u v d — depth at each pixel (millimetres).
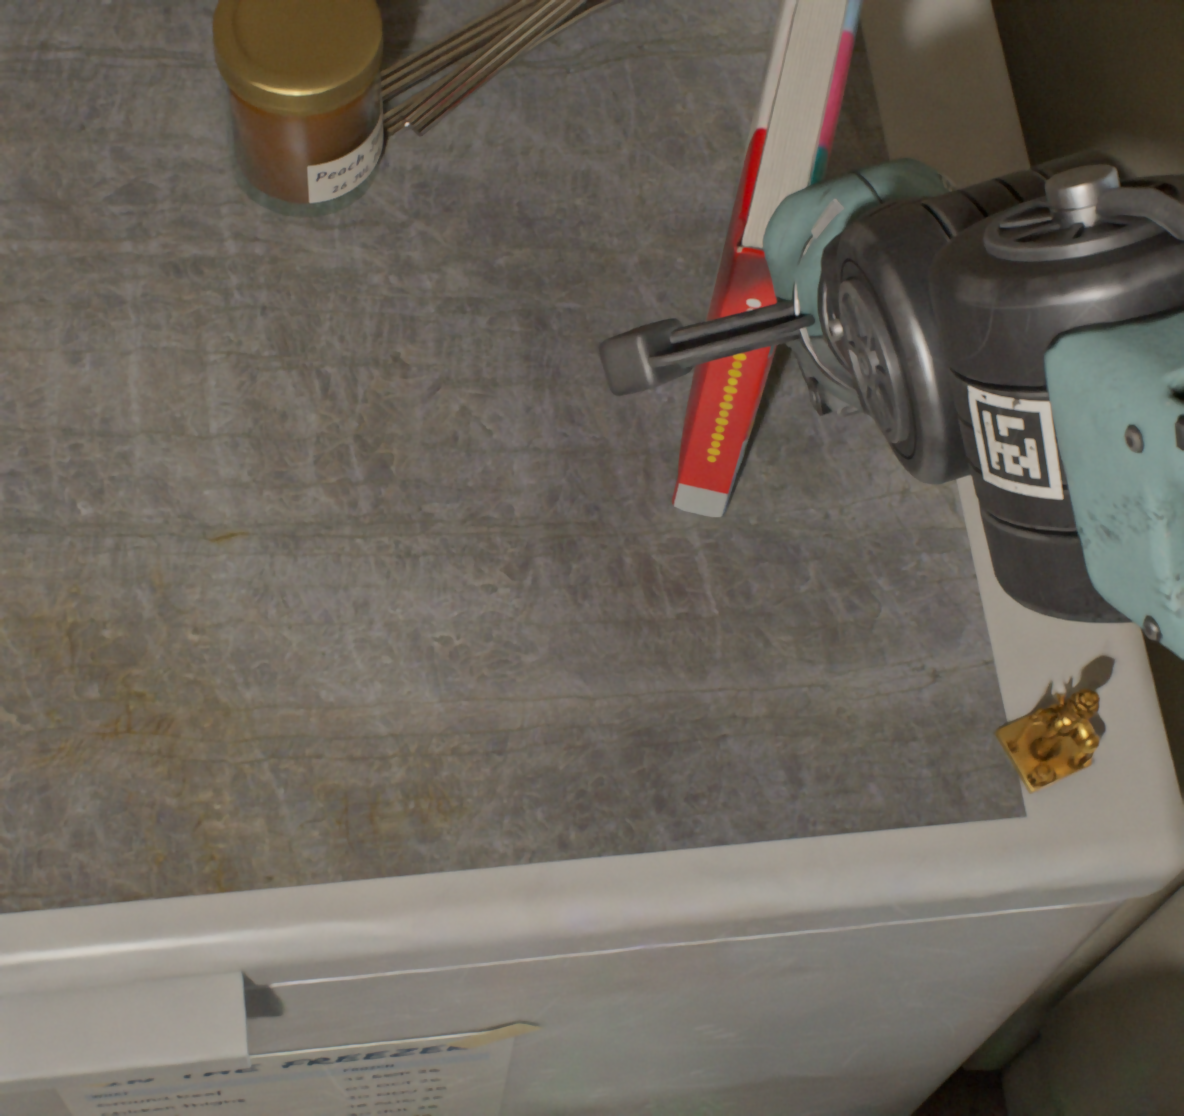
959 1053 1303
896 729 985
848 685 992
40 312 1040
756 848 960
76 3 1112
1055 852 969
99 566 991
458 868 946
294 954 935
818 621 1003
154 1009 930
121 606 984
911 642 1002
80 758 954
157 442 1017
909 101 1124
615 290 1066
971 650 1003
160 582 989
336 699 973
